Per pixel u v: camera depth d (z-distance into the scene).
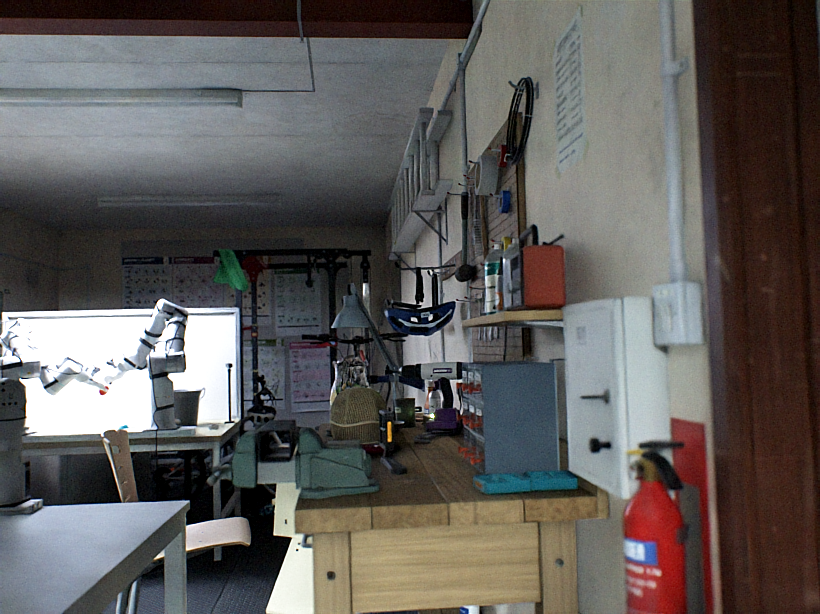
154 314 4.489
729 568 0.925
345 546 1.364
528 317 1.403
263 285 8.099
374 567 1.378
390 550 1.383
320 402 8.069
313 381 8.082
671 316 1.028
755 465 0.893
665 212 1.125
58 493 5.234
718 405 0.943
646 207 1.194
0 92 3.684
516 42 2.037
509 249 1.758
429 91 3.909
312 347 8.107
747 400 0.905
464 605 1.389
